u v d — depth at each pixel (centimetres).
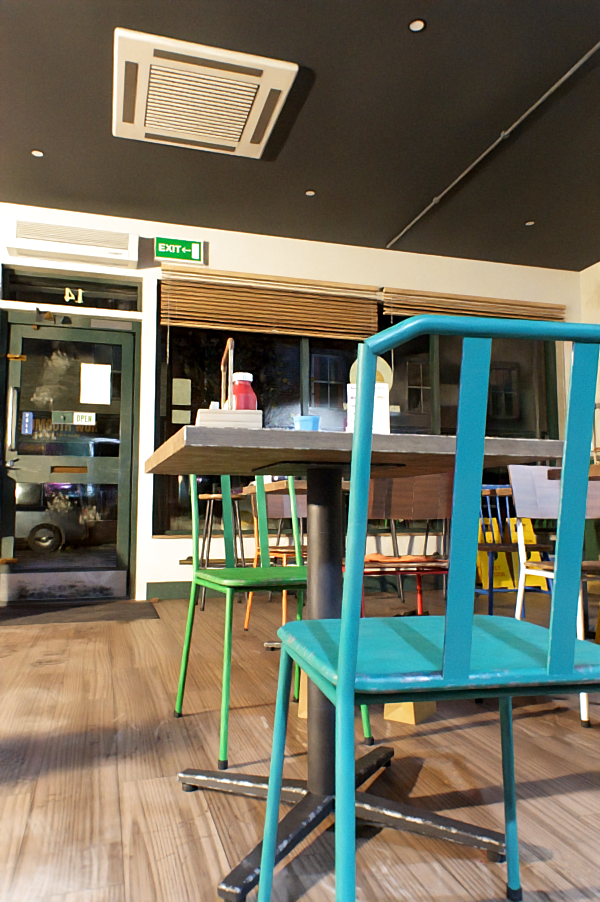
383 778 159.9
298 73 353.5
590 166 448.3
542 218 525.0
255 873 110.6
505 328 67.2
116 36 322.2
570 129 405.7
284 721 101.9
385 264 583.2
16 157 436.4
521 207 506.2
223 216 519.5
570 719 206.7
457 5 308.0
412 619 107.0
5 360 495.9
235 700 227.0
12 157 436.4
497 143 415.2
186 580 510.2
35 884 115.3
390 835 131.8
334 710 137.7
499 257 603.0
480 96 373.4
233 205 501.3
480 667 73.3
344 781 67.2
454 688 71.4
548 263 618.0
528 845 128.2
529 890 113.1
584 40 331.2
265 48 335.0
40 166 447.2
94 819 139.2
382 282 580.8
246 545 525.7
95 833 133.1
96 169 450.4
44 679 258.0
